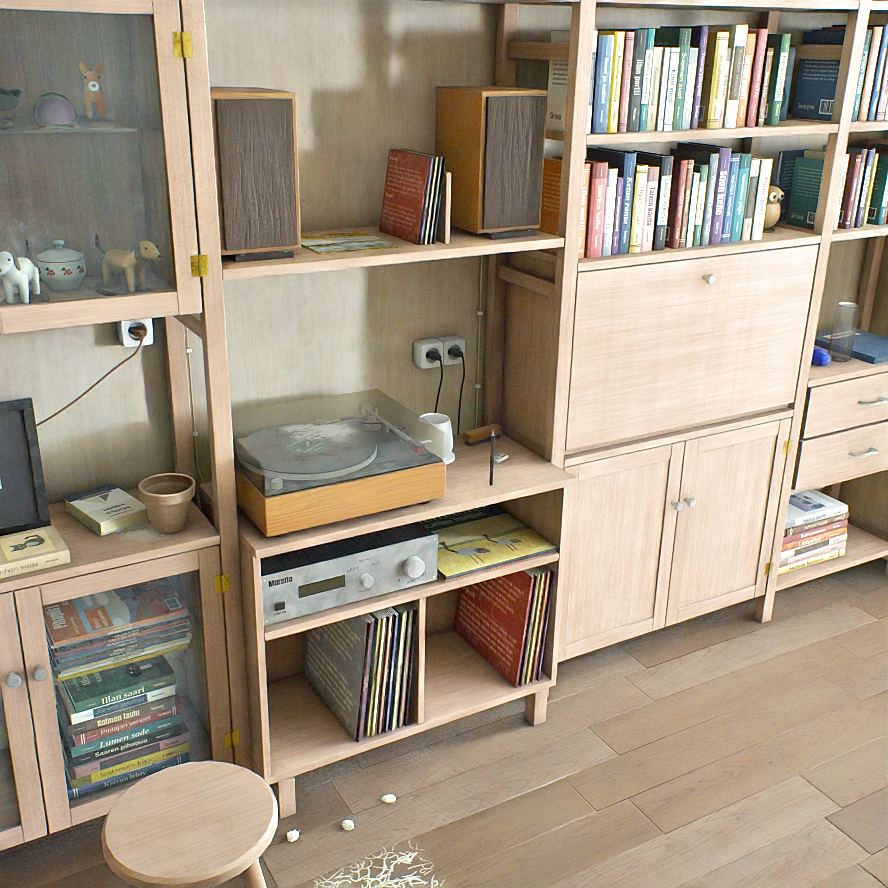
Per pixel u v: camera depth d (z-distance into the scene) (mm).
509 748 2597
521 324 2607
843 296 3367
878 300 3433
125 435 2299
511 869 2225
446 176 2174
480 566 2427
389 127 2373
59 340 2160
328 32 2231
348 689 2434
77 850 2258
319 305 2432
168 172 1836
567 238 2323
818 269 2775
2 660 1983
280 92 1971
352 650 2400
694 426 2767
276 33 2176
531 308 2556
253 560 2095
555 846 2290
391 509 2257
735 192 2587
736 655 3010
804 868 2250
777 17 2788
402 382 2620
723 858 2270
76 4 1679
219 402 2029
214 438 2049
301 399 2490
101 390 2239
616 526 2722
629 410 2600
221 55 2135
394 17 2294
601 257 2425
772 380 2835
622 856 2267
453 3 2353
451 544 2529
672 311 2562
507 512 2705
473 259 2606
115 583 2047
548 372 2539
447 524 2632
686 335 2613
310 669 2629
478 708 2565
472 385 2734
